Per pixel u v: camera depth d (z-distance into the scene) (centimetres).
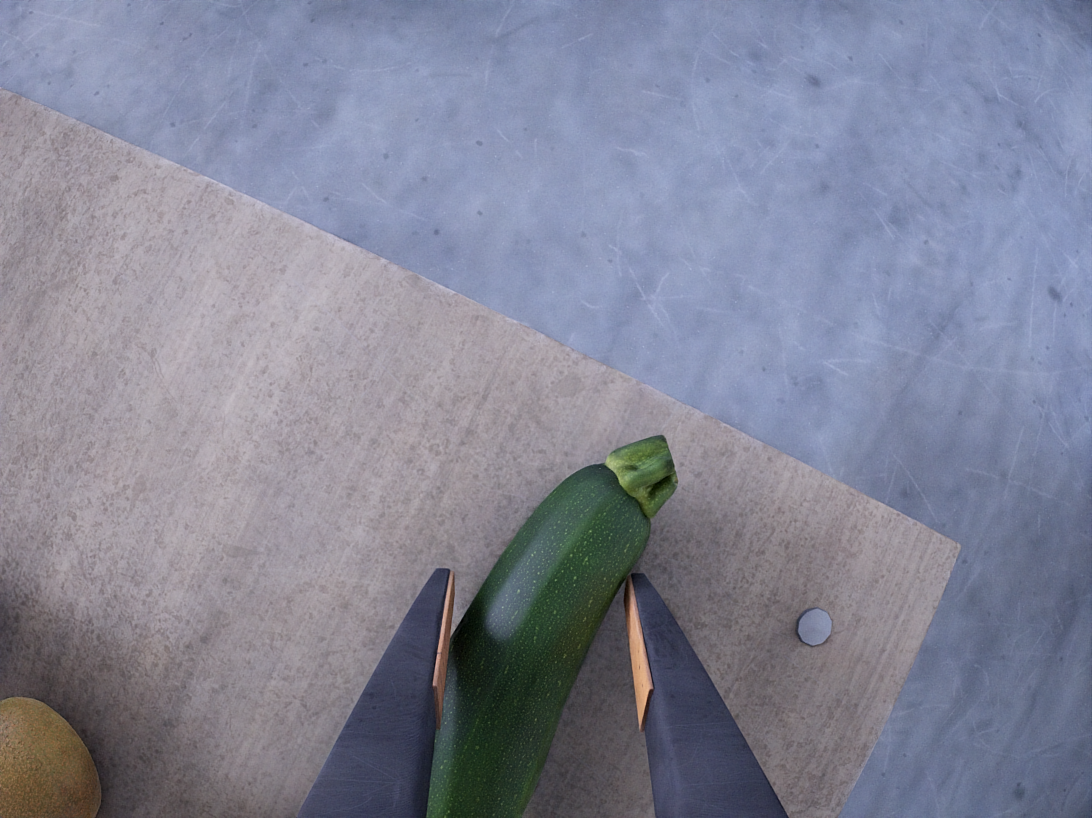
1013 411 102.7
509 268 100.7
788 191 104.3
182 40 102.3
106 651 21.8
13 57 100.7
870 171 105.5
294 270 23.5
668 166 103.6
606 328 100.5
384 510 22.9
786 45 107.2
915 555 23.6
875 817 94.9
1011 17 111.5
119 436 22.6
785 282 102.7
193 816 21.4
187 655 22.0
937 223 105.3
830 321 102.4
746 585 23.2
